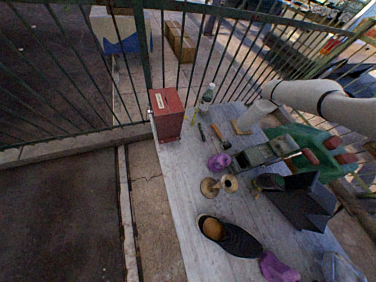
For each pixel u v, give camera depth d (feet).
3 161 3.258
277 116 6.646
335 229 4.045
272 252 1.464
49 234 2.947
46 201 3.285
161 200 3.783
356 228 4.162
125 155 4.359
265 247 1.482
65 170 3.775
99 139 4.063
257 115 1.913
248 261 1.387
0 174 3.418
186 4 1.793
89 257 2.859
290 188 1.414
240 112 2.716
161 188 3.965
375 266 3.607
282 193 1.528
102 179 3.821
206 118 2.465
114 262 2.887
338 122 0.704
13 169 3.542
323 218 1.412
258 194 1.825
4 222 2.907
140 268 2.907
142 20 1.760
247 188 1.849
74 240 2.973
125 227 3.290
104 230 3.179
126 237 3.181
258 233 1.554
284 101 1.218
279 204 1.678
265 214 1.689
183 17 1.945
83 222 3.191
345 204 4.526
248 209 1.693
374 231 3.970
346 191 4.509
